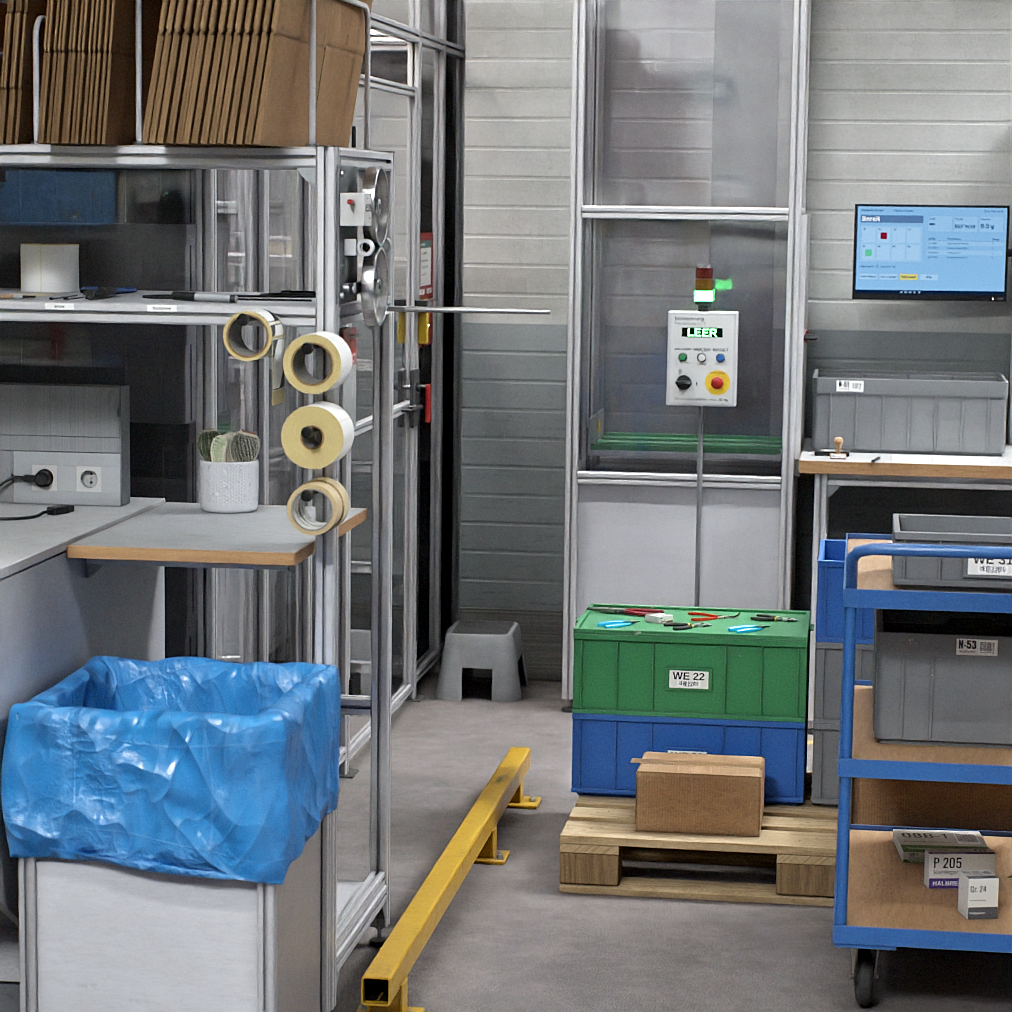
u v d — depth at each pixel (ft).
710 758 20.451
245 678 16.072
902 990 17.588
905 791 19.553
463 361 28.356
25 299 16.489
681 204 27.779
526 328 28.204
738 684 20.886
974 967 18.136
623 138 27.782
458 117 29.672
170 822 14.658
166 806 14.657
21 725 14.762
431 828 21.910
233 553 15.821
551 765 24.388
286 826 14.644
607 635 20.964
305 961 15.813
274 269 28.846
